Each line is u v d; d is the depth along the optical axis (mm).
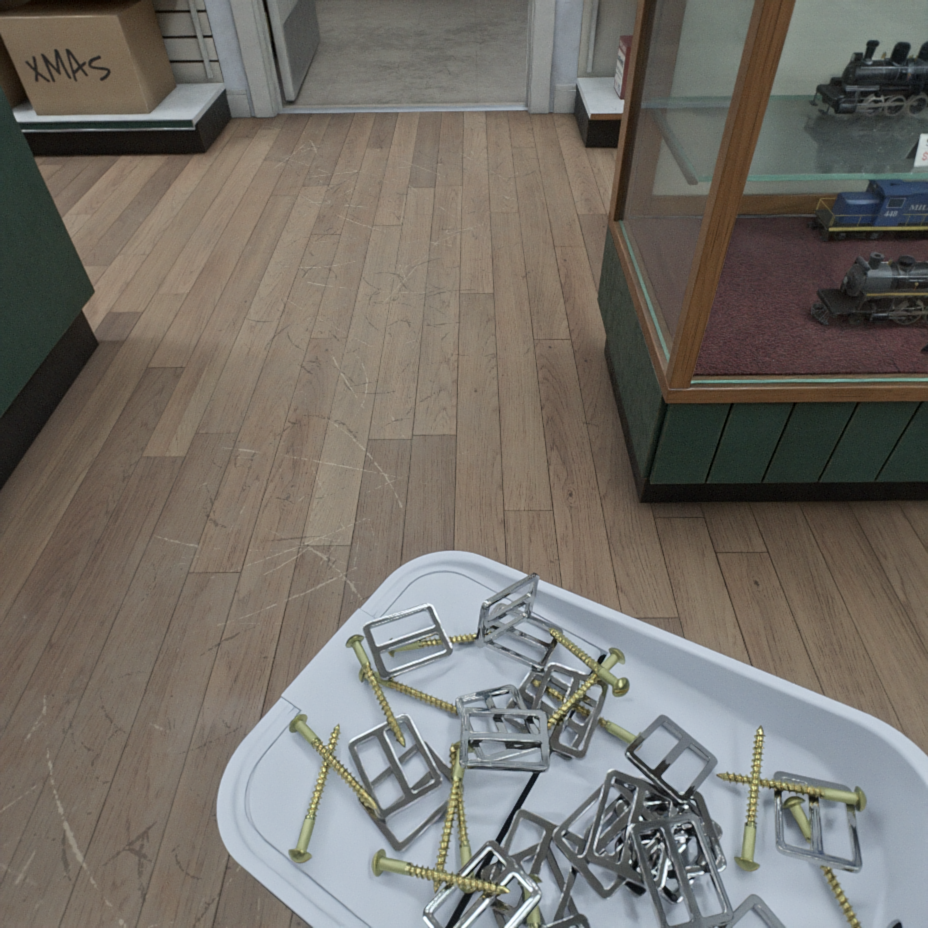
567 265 1732
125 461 1241
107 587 1042
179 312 1598
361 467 1221
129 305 1624
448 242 1829
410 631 439
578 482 1187
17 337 1223
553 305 1598
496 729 378
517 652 416
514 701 398
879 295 937
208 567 1067
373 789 364
